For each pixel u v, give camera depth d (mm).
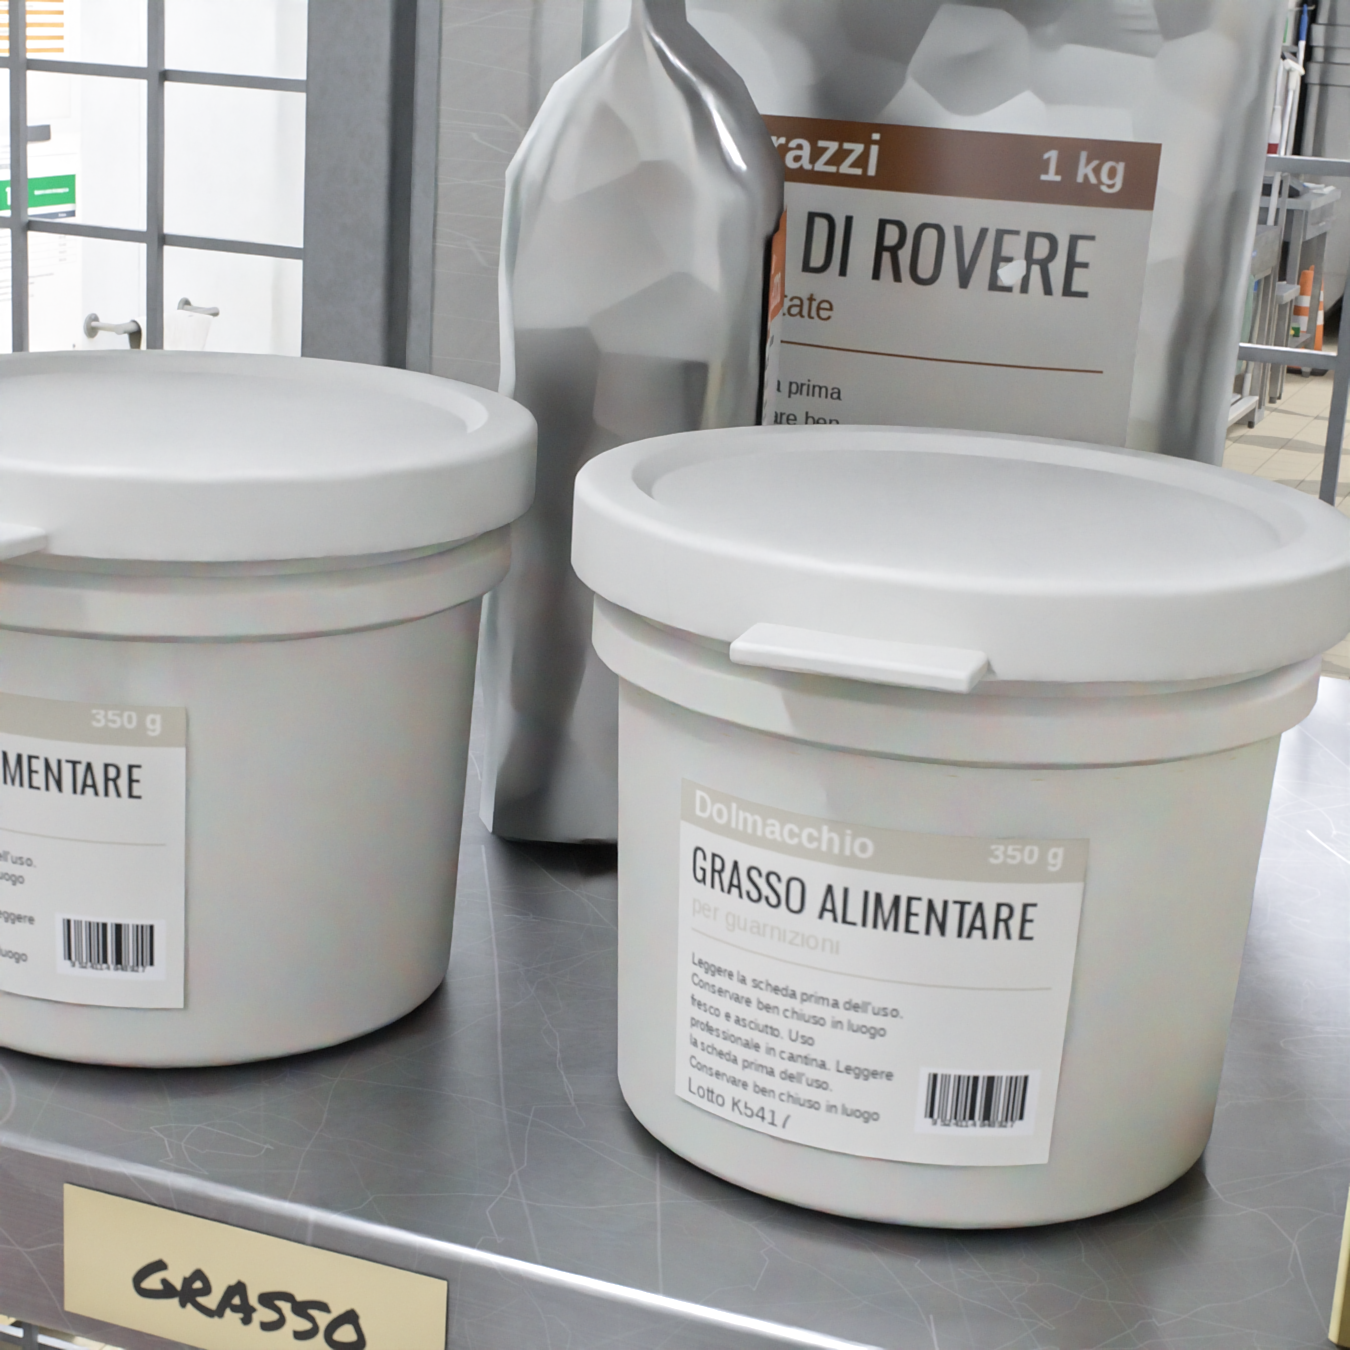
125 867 376
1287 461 9566
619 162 459
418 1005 415
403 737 391
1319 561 338
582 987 431
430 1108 383
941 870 334
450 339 700
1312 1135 391
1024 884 335
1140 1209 364
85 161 3506
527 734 488
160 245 800
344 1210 350
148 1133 370
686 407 469
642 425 471
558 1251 343
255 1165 362
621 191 460
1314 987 450
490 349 696
